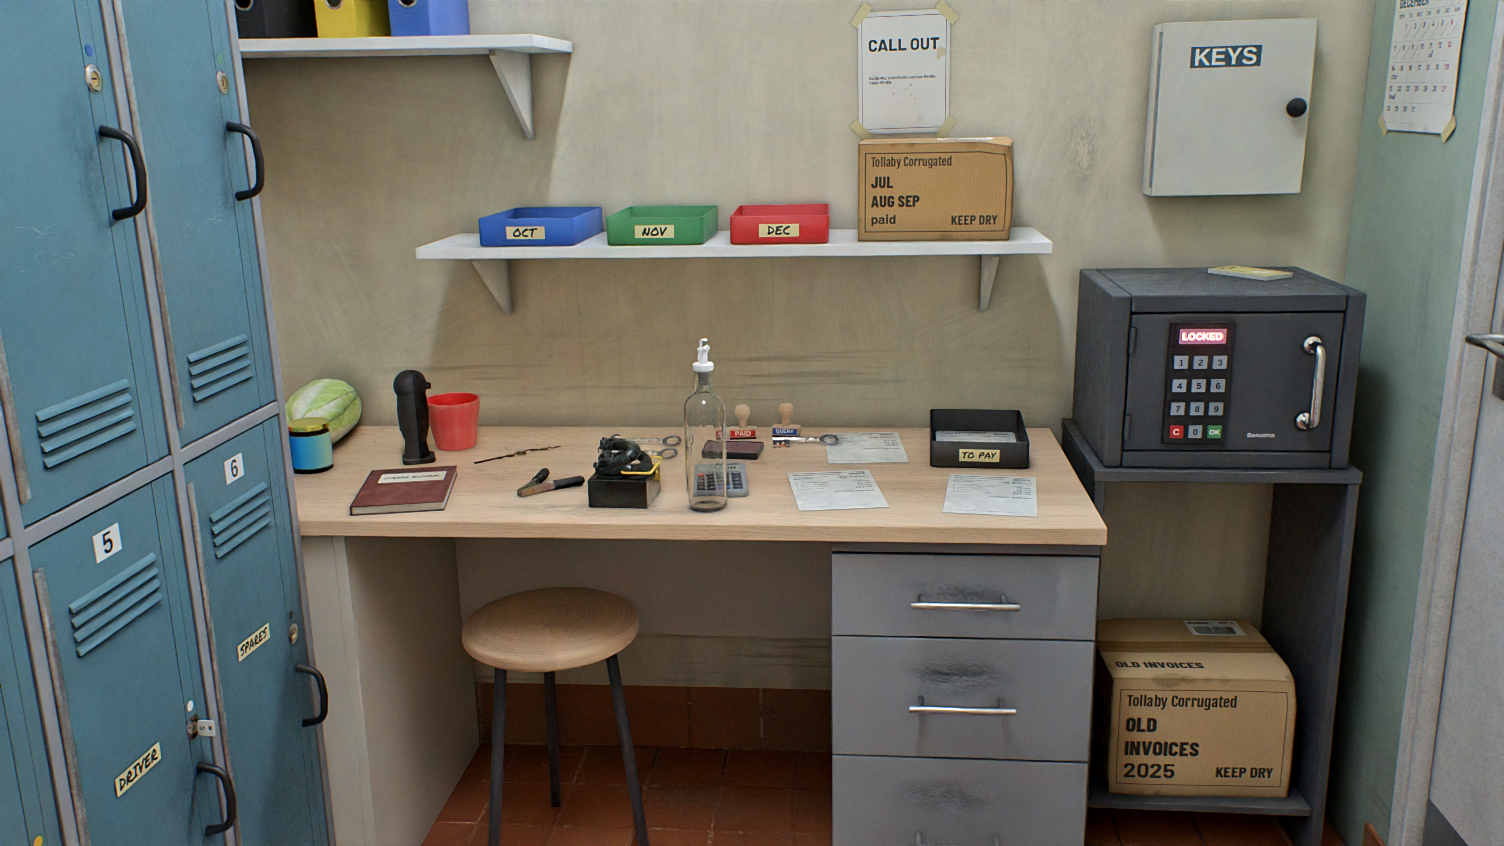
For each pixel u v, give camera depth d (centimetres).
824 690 266.2
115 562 152.4
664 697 270.0
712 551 253.6
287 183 247.7
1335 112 227.2
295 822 201.0
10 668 134.2
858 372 247.4
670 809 249.7
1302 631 229.7
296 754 201.1
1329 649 216.7
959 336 243.8
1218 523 249.0
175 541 165.4
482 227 221.0
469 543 257.9
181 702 167.2
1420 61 203.3
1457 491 194.7
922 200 215.4
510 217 239.3
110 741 151.8
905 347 245.3
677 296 246.6
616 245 219.7
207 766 171.1
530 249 220.3
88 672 147.4
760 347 247.9
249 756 185.8
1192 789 229.8
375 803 216.9
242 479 183.0
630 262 245.7
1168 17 225.4
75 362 144.6
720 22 232.4
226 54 178.5
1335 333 203.6
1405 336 208.3
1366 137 224.9
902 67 231.1
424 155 243.8
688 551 254.1
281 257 251.7
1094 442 220.9
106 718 150.9
